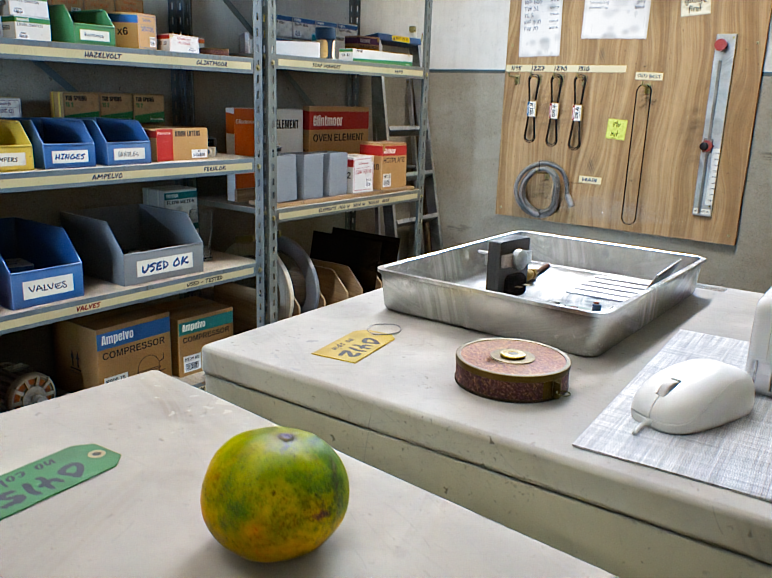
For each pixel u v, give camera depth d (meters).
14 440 0.529
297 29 3.088
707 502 0.471
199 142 2.433
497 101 3.745
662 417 0.560
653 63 3.247
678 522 0.482
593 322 0.707
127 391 0.621
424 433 0.587
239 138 2.820
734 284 3.240
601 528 0.517
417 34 3.947
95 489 0.469
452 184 3.992
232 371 0.705
